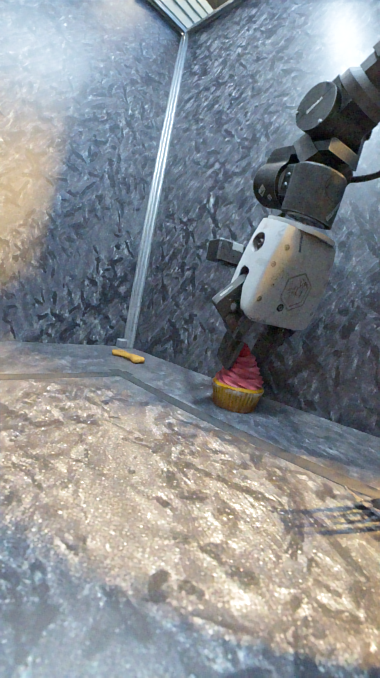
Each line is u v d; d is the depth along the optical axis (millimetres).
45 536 76
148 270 551
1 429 144
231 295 228
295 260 192
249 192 364
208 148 429
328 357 269
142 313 557
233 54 362
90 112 390
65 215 420
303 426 234
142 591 60
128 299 560
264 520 99
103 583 61
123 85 415
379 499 101
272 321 225
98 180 445
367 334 232
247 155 363
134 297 552
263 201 250
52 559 67
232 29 353
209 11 610
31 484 104
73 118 373
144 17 379
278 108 306
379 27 143
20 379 241
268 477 138
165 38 439
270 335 272
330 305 270
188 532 91
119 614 50
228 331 261
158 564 72
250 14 309
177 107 502
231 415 248
